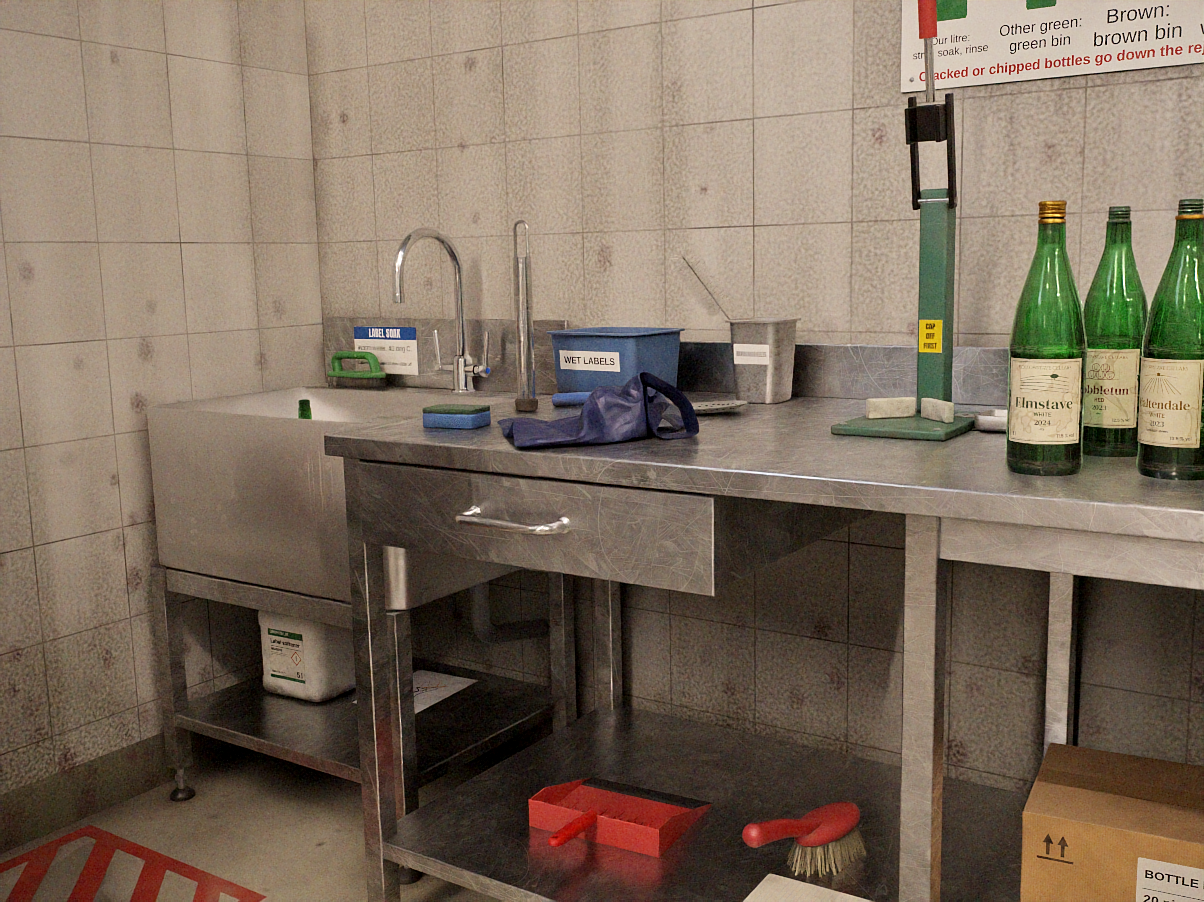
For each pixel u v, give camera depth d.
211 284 2.705
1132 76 1.895
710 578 1.531
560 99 2.502
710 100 2.310
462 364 2.622
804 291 2.256
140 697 2.624
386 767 1.969
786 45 2.209
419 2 2.674
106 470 2.517
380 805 1.963
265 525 2.327
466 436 1.817
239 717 2.538
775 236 2.274
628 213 2.448
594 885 1.821
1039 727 2.124
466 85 2.634
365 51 2.784
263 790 2.645
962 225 2.076
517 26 2.536
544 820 2.000
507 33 2.553
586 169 2.490
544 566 1.680
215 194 2.698
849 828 1.869
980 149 2.041
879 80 2.121
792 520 1.721
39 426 2.387
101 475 2.508
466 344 2.633
